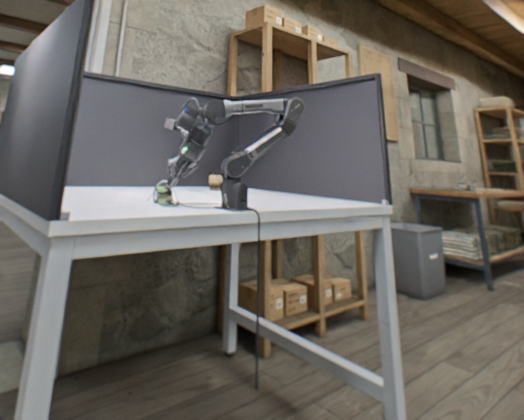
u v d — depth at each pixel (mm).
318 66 3573
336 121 1870
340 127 1844
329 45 3032
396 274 3242
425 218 4218
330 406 1643
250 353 2075
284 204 1414
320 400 1682
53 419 1487
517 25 4647
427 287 3101
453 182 4853
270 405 1632
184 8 2717
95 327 1920
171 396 1665
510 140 5355
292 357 2051
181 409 1580
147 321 2090
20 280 3118
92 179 1869
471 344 2301
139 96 2113
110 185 1913
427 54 5191
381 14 4594
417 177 4301
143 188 1913
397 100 4390
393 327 1418
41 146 1017
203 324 2293
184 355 2023
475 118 5741
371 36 4327
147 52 2450
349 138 1792
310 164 1938
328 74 3647
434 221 4331
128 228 923
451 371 1977
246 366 1939
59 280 823
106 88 2013
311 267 2960
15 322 2333
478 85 6196
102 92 1996
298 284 2472
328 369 1564
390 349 1394
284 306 2318
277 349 2133
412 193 4157
